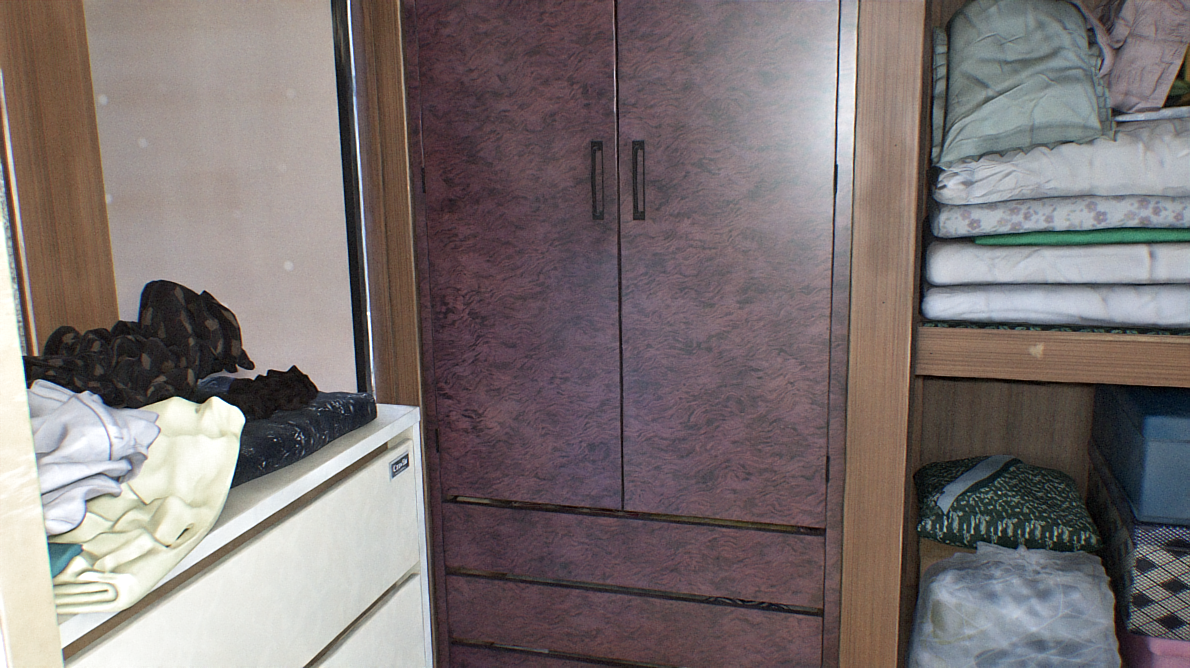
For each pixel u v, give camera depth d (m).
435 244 1.998
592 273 1.920
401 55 1.924
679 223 1.854
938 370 1.861
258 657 0.908
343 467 1.031
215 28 1.938
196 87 1.965
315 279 2.016
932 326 1.850
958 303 1.846
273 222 2.002
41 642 0.611
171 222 2.026
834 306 1.807
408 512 1.179
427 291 2.023
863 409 1.812
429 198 1.983
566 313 1.951
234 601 0.871
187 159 1.996
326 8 1.907
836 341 1.818
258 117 1.963
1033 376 1.817
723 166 1.813
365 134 1.975
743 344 1.866
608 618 2.056
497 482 2.065
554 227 1.923
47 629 0.615
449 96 1.930
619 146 1.858
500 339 2.000
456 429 2.067
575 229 1.912
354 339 2.031
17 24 1.093
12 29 1.088
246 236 2.014
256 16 1.924
